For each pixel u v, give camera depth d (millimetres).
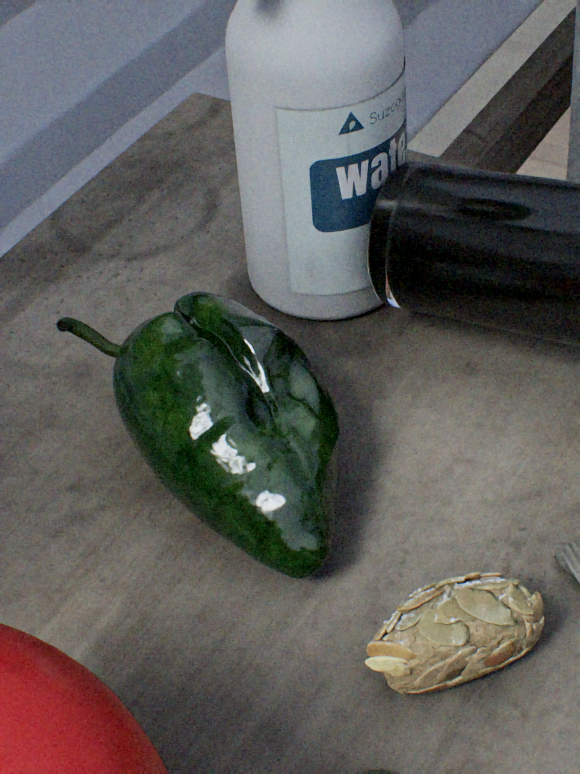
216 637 481
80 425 561
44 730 316
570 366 575
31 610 492
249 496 481
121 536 517
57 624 487
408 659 443
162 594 496
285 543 479
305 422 496
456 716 453
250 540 483
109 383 579
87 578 502
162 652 477
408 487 529
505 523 514
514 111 1405
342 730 451
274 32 516
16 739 312
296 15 512
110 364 588
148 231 655
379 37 523
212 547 511
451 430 551
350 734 449
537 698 456
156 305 615
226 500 484
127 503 529
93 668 472
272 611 489
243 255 639
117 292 623
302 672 469
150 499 530
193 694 463
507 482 529
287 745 447
